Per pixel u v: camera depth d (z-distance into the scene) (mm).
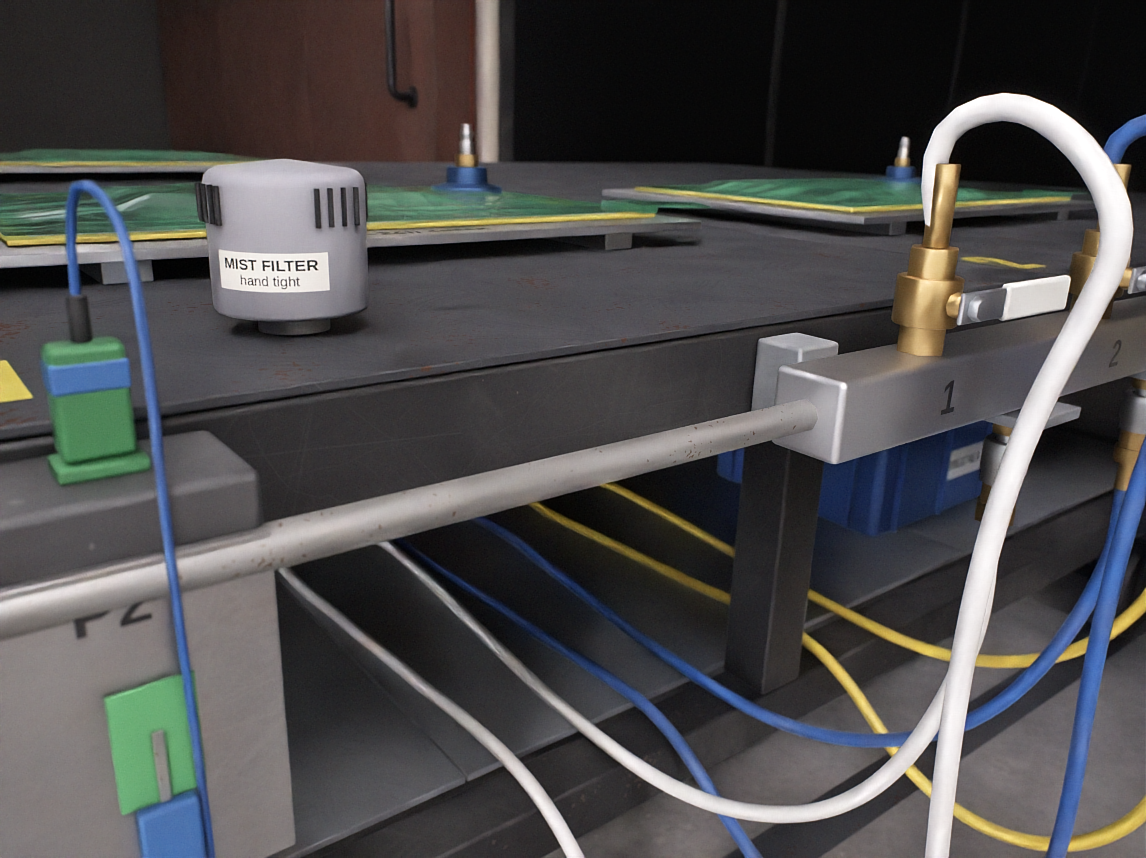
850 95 3198
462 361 332
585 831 727
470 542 1103
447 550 1081
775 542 787
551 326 392
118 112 4192
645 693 819
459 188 760
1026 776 1105
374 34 2498
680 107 2747
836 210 790
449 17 2270
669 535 1139
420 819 672
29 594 216
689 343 400
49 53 3974
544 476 303
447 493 283
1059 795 1074
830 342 421
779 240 730
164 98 4291
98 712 234
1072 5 3909
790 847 977
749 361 428
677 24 2657
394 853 640
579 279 514
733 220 881
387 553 1069
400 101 2374
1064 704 1248
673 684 836
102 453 238
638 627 927
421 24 2300
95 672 231
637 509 1214
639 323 403
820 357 416
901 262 624
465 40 2312
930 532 1171
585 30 2474
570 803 707
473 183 772
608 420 383
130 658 235
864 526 1149
